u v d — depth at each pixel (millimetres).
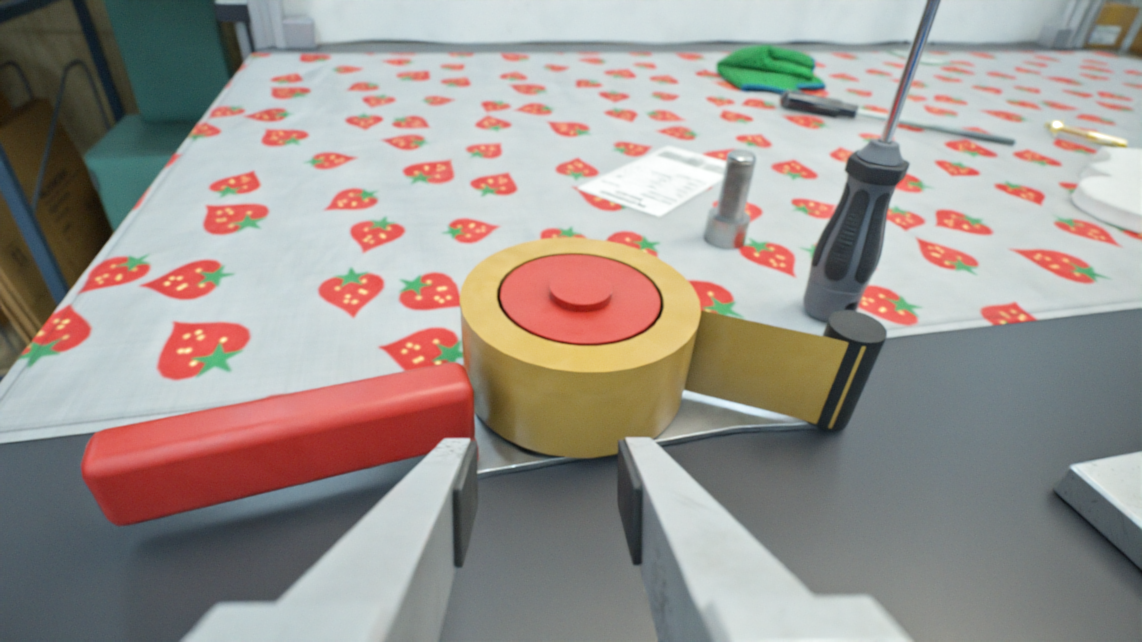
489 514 246
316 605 80
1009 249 463
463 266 405
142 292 363
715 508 122
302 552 229
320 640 73
